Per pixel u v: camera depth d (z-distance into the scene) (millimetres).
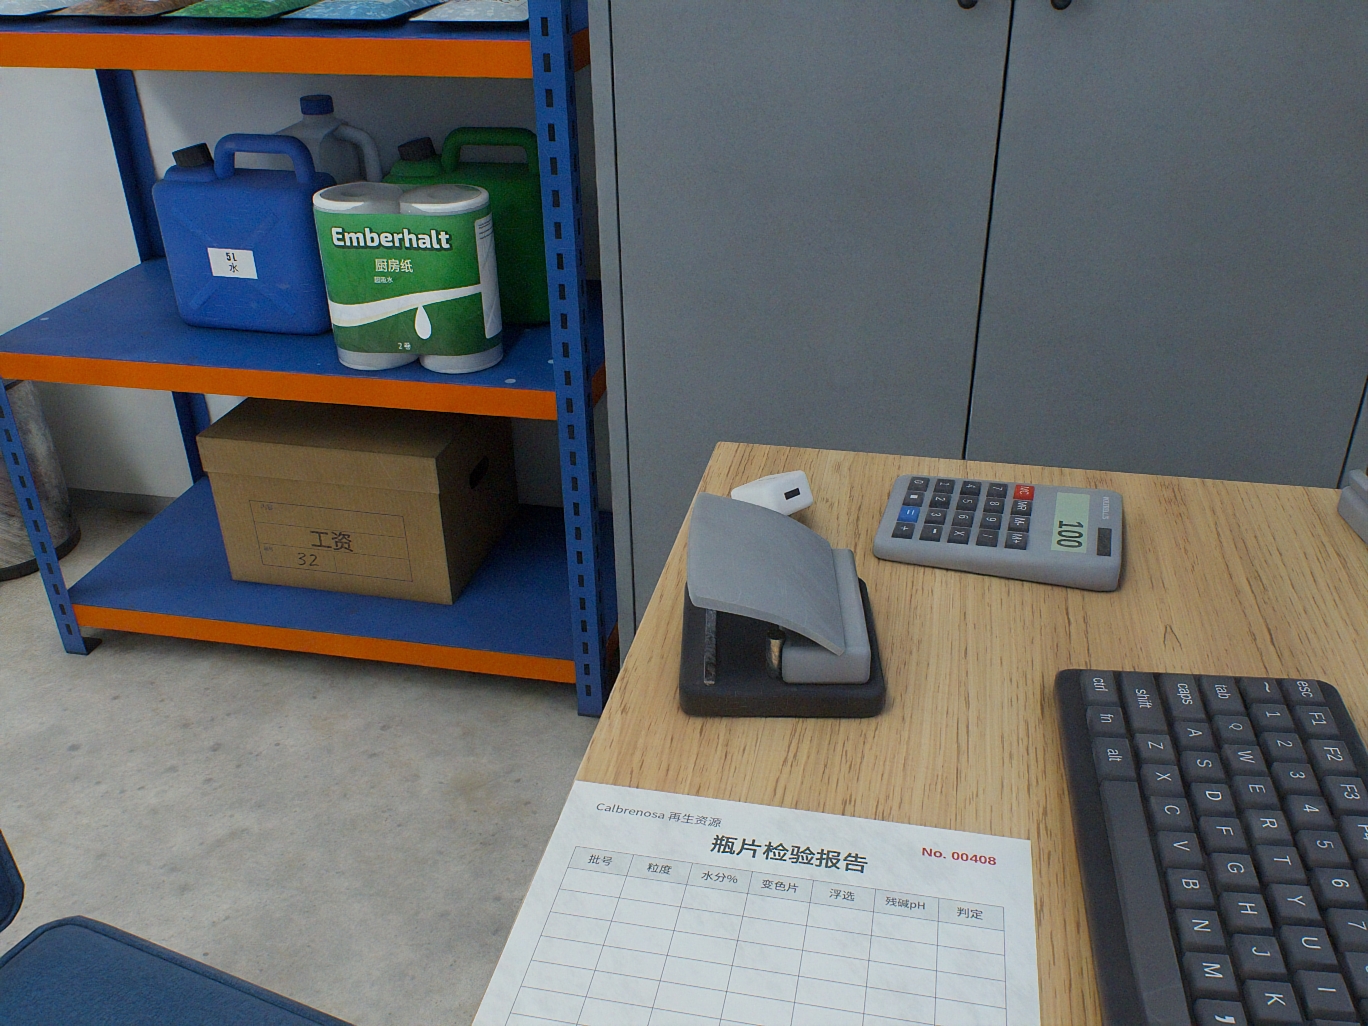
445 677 1901
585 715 1810
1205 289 1334
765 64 1315
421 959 1422
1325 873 490
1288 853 501
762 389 1499
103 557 2236
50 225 2119
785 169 1364
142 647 1983
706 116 1354
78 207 2091
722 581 602
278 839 1597
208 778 1703
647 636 684
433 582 1882
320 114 1810
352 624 1855
